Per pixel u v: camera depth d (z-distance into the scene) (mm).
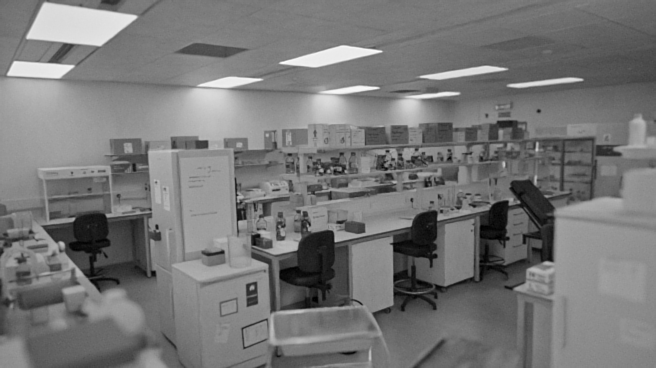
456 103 11182
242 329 3474
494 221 5536
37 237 4564
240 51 4396
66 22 3209
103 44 3921
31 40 3723
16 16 3027
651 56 5308
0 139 5564
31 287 2950
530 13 3266
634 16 3431
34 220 5608
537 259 6529
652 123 2507
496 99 10331
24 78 5673
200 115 7135
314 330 2487
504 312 4618
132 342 1197
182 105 6944
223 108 7370
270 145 7647
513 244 6088
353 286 4286
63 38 3687
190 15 3096
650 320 1650
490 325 4312
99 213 5542
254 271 3506
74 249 5471
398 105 9947
